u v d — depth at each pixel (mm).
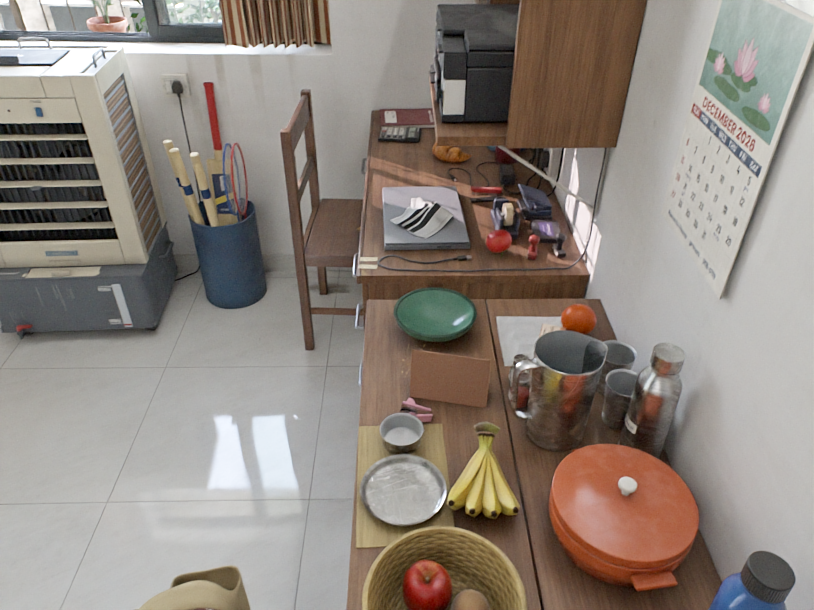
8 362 2477
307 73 2474
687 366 1082
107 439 2172
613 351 1279
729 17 926
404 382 1308
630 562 900
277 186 2748
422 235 1719
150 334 2614
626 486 956
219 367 2458
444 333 1421
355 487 1102
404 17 2362
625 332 1375
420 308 1472
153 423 2230
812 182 759
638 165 1300
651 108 1234
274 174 2715
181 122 2580
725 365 958
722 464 969
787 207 806
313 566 1806
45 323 2499
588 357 1144
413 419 1185
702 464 1032
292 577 1780
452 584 959
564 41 1294
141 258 2443
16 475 2055
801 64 763
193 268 2970
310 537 1878
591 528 932
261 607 1714
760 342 866
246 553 1838
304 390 2361
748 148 874
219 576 1106
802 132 778
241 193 2566
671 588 962
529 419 1171
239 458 2109
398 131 2337
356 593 952
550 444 1156
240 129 2599
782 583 718
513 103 1365
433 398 1264
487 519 1052
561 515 954
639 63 1296
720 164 948
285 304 2780
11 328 2502
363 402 1262
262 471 2067
